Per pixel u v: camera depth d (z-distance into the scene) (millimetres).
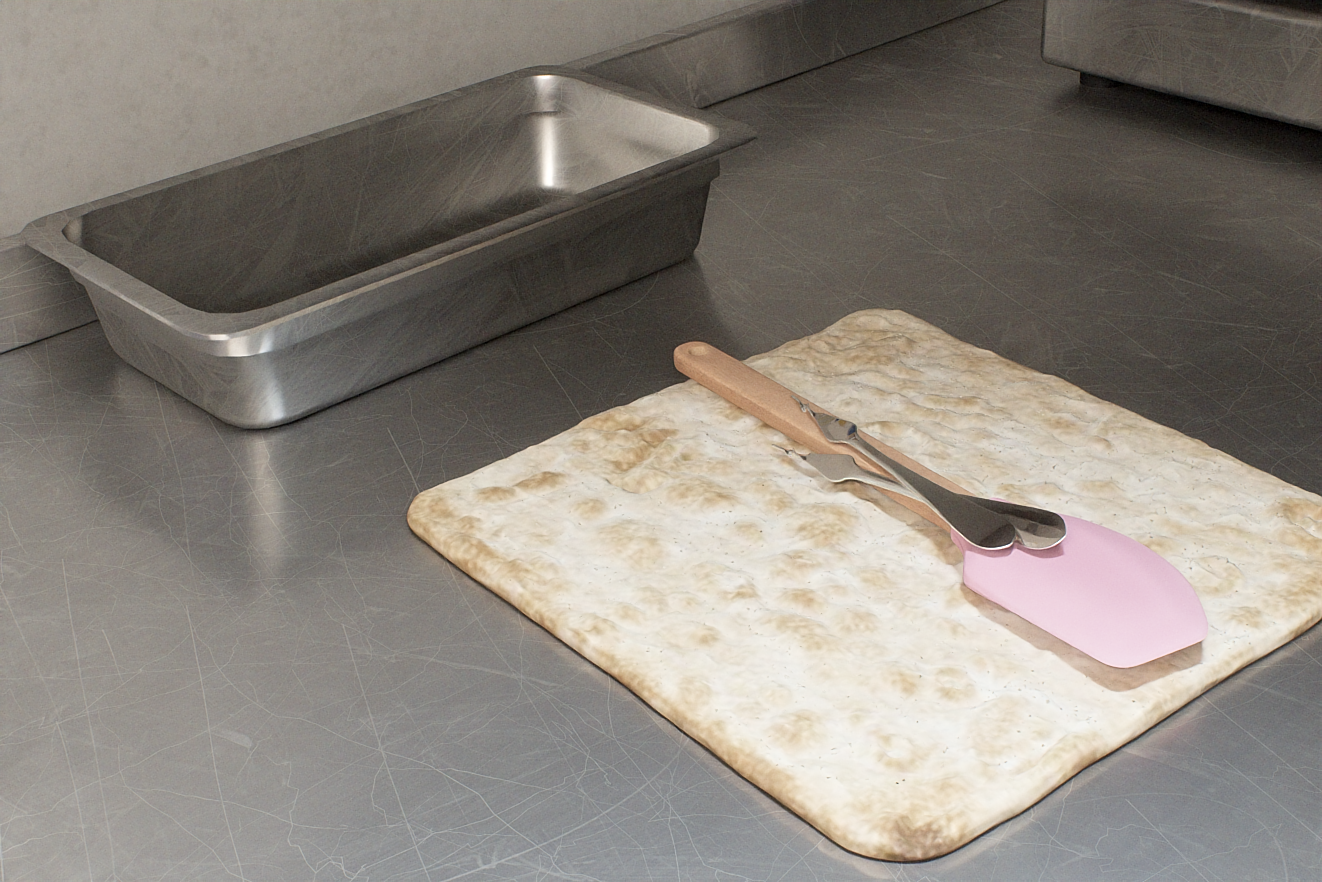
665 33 1157
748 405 808
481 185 1042
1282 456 787
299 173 966
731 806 607
